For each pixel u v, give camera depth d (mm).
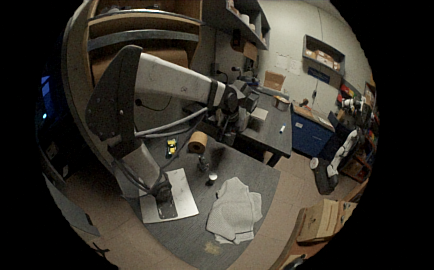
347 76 510
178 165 473
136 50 83
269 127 584
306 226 305
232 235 194
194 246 173
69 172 530
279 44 1288
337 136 805
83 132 256
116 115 101
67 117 627
